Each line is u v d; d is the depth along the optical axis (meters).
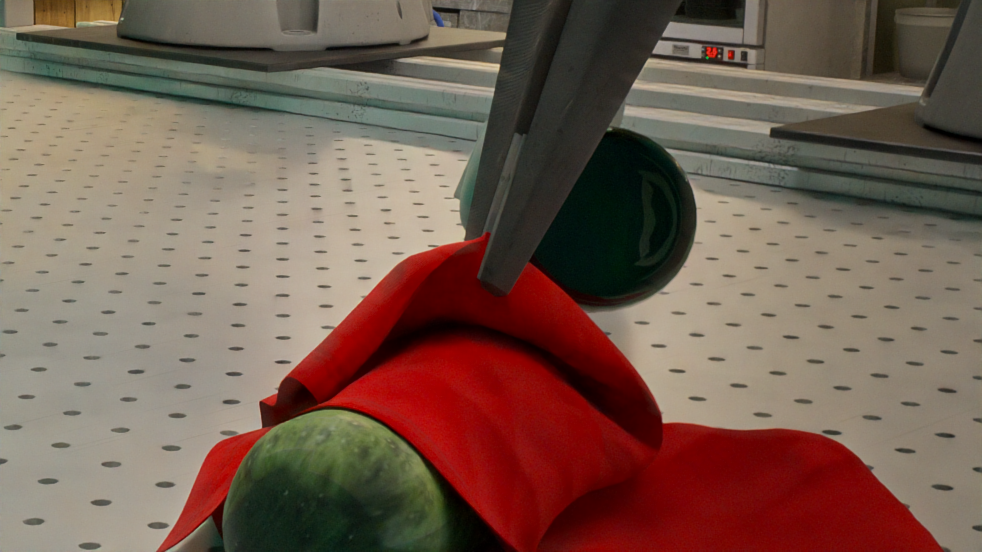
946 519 0.559
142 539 0.545
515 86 0.542
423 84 1.275
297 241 0.938
